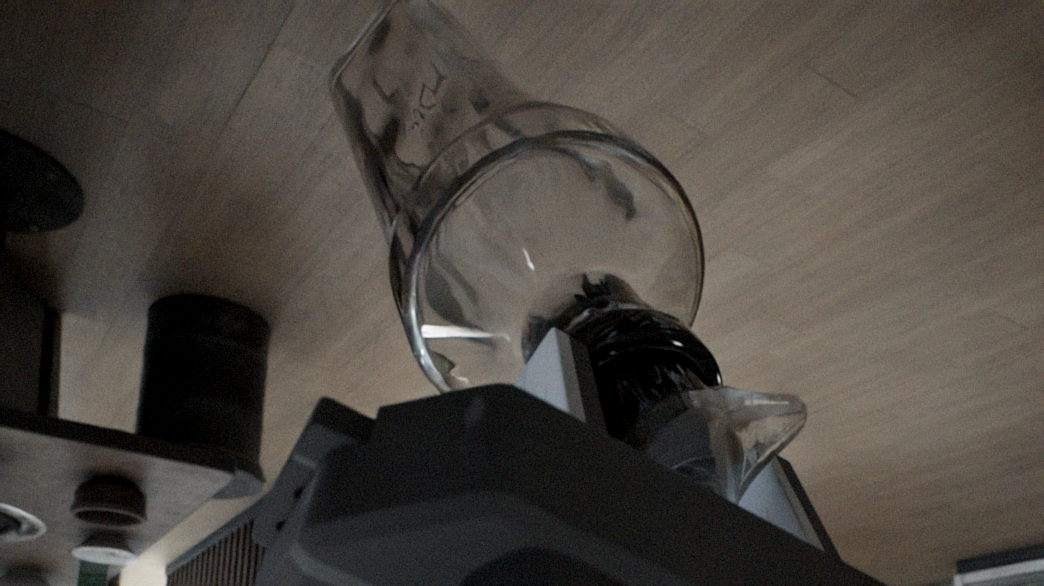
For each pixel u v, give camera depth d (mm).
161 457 1530
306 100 1776
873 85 1716
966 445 3406
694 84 1721
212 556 4654
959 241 2183
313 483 113
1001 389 2948
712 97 1751
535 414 115
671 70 1689
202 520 4489
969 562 4942
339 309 2533
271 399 3112
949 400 3033
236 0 1556
